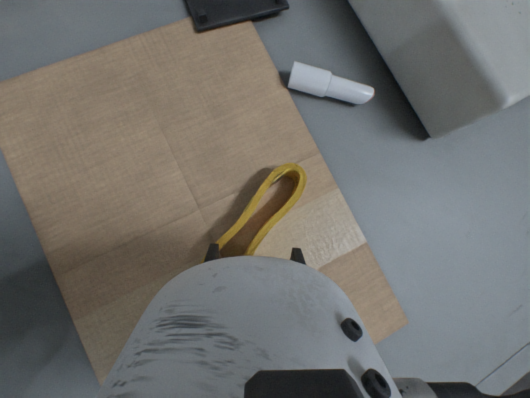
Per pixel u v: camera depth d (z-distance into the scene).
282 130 0.171
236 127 0.168
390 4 0.156
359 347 0.051
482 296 0.175
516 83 0.127
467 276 0.176
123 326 0.145
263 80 0.175
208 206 0.159
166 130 0.163
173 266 0.152
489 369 0.169
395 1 0.152
